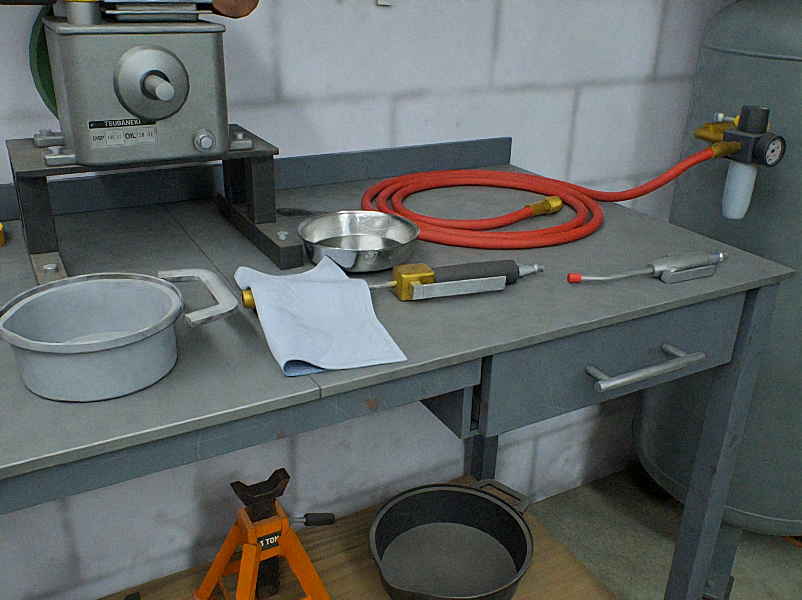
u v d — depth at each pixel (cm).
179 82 80.3
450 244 98.7
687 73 158.9
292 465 145.9
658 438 158.7
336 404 68.1
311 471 148.8
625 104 153.6
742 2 132.7
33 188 81.4
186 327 75.0
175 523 137.6
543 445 181.1
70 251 93.6
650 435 161.6
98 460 58.7
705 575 115.0
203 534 141.6
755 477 144.2
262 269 89.8
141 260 91.4
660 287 87.9
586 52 143.8
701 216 139.0
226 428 63.3
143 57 77.8
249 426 64.4
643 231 107.0
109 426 58.8
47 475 57.1
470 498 149.0
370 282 81.4
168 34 79.1
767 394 137.5
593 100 149.0
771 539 177.5
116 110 79.3
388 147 130.4
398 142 131.0
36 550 126.0
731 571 167.6
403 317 78.5
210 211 110.2
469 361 74.3
